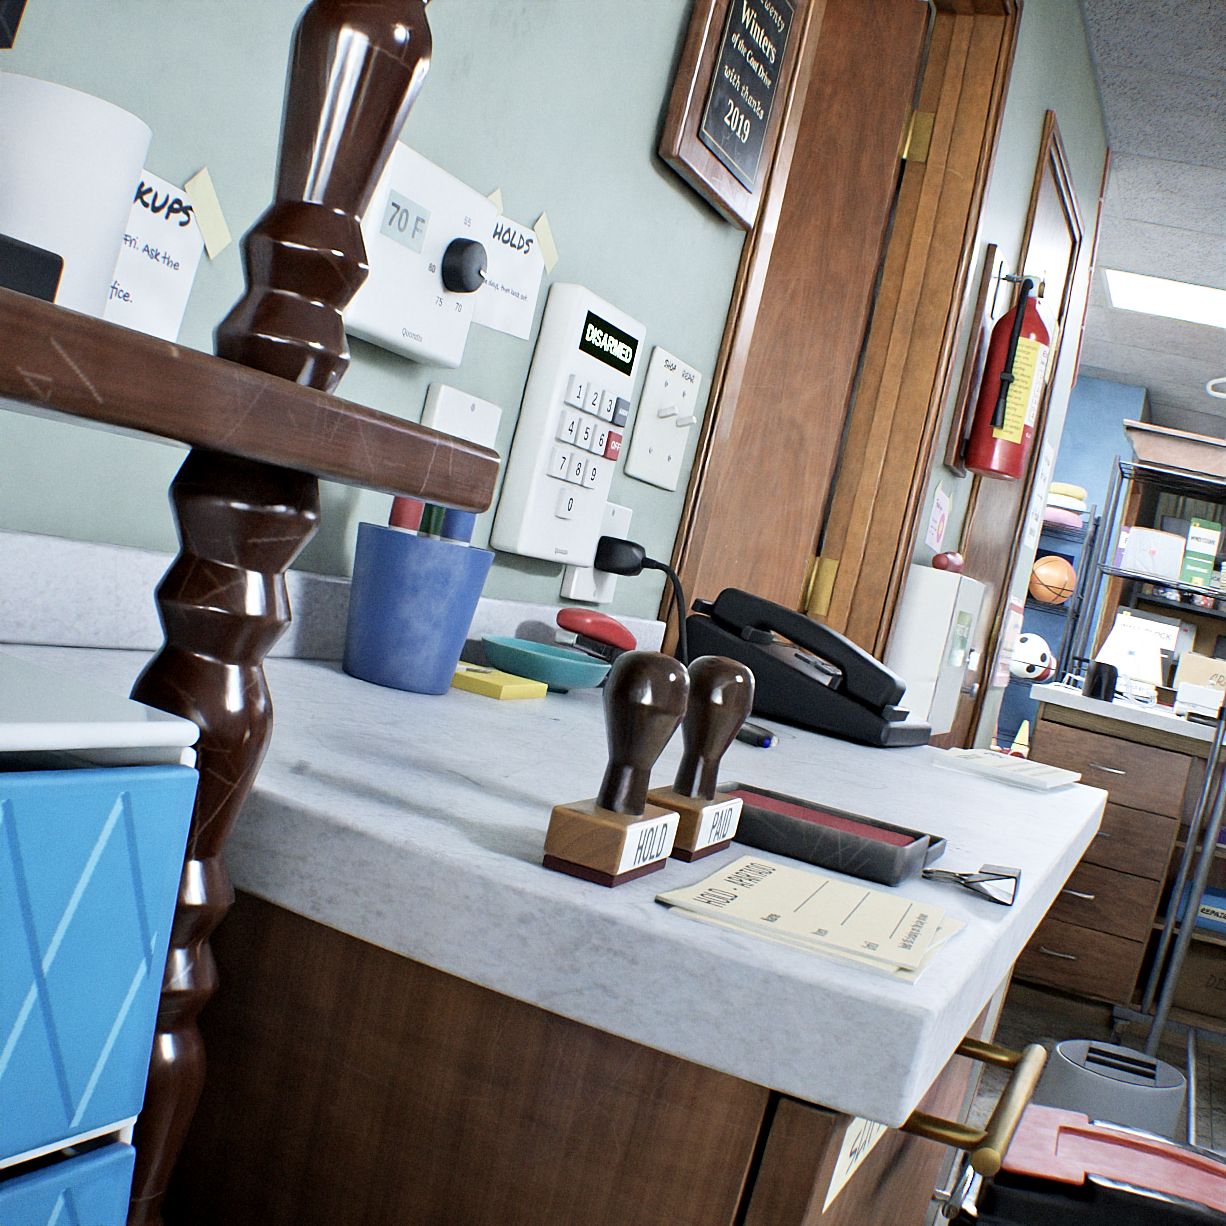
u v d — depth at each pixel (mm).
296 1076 447
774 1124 389
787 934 407
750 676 513
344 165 346
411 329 822
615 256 1111
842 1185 427
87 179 313
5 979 265
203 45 646
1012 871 551
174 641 350
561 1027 412
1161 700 8385
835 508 2288
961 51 2236
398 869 427
